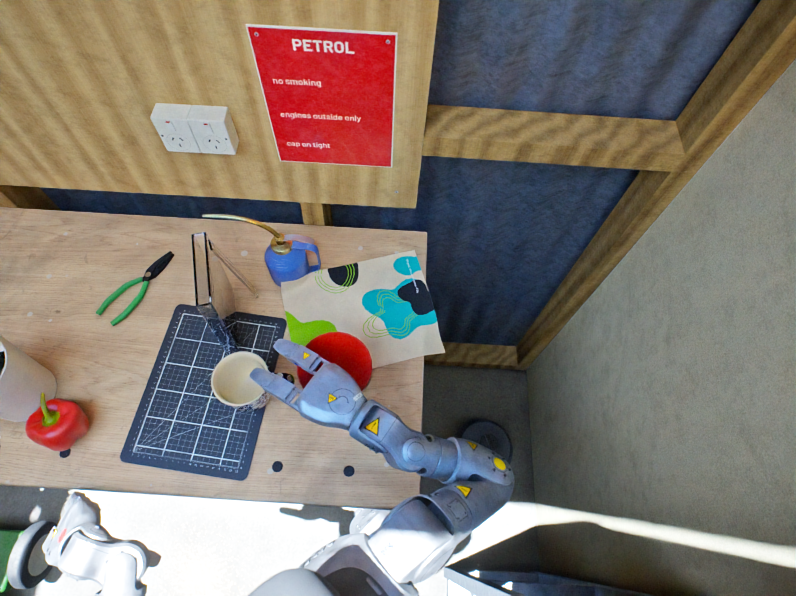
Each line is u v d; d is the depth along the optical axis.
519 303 1.523
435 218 1.148
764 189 0.686
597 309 1.227
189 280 0.967
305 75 0.702
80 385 0.864
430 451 0.677
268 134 0.814
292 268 0.905
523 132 0.817
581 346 1.316
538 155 0.829
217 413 0.847
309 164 0.876
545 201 1.074
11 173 0.938
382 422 0.663
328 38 0.648
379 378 0.890
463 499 0.628
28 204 1.072
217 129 0.764
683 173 0.847
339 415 0.673
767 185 0.680
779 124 0.665
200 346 0.902
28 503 1.565
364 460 0.824
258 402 0.790
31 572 1.384
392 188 0.924
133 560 0.617
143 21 0.640
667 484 0.875
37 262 0.974
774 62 0.649
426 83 0.708
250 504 1.588
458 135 0.808
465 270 1.378
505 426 1.732
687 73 0.768
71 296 0.943
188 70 0.706
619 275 1.117
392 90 0.719
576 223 1.155
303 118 0.776
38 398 0.813
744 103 0.710
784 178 0.651
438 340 0.945
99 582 0.604
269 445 0.829
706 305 0.798
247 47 0.668
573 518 1.292
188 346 0.901
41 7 0.630
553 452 1.479
